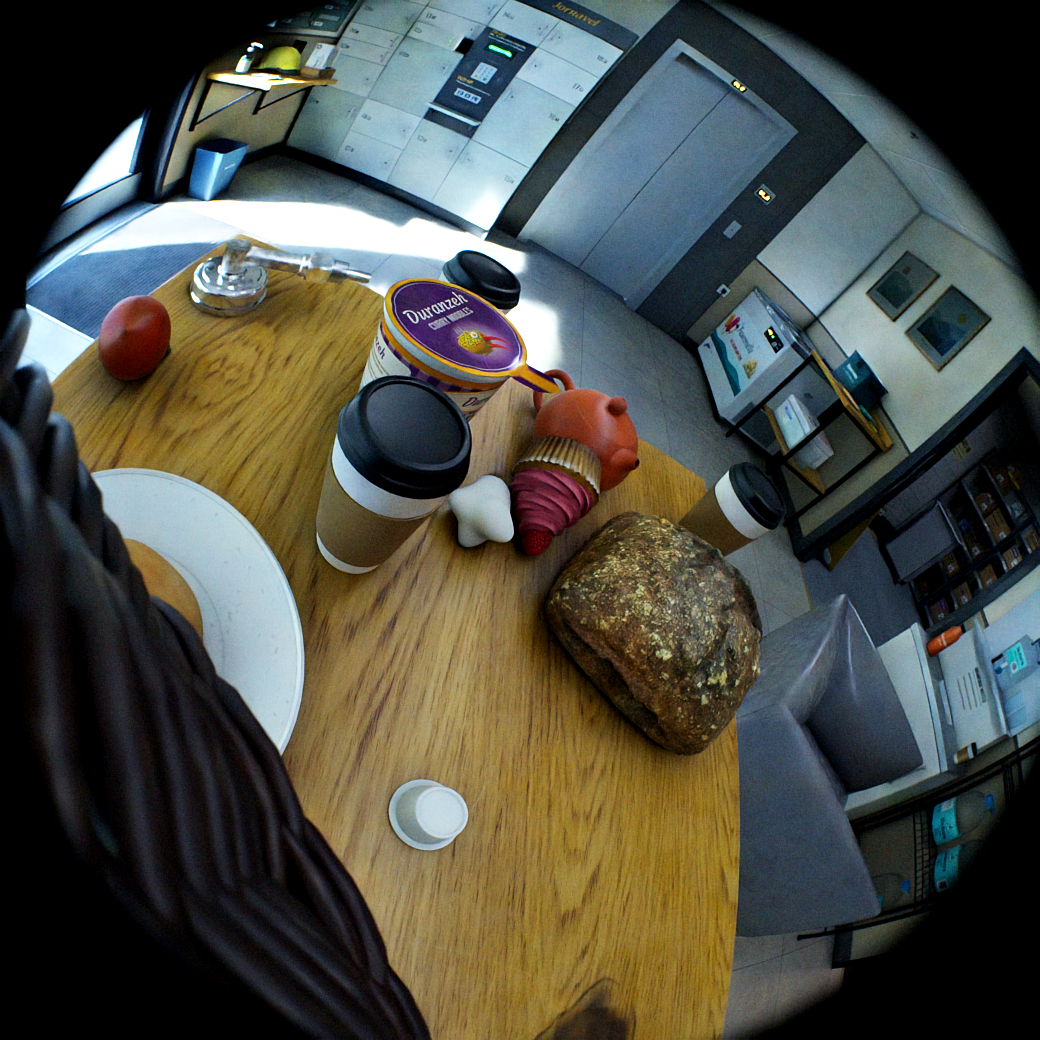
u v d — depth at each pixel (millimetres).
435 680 279
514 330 324
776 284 3412
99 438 227
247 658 217
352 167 2661
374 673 262
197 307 320
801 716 913
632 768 313
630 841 278
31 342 983
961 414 2008
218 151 1811
